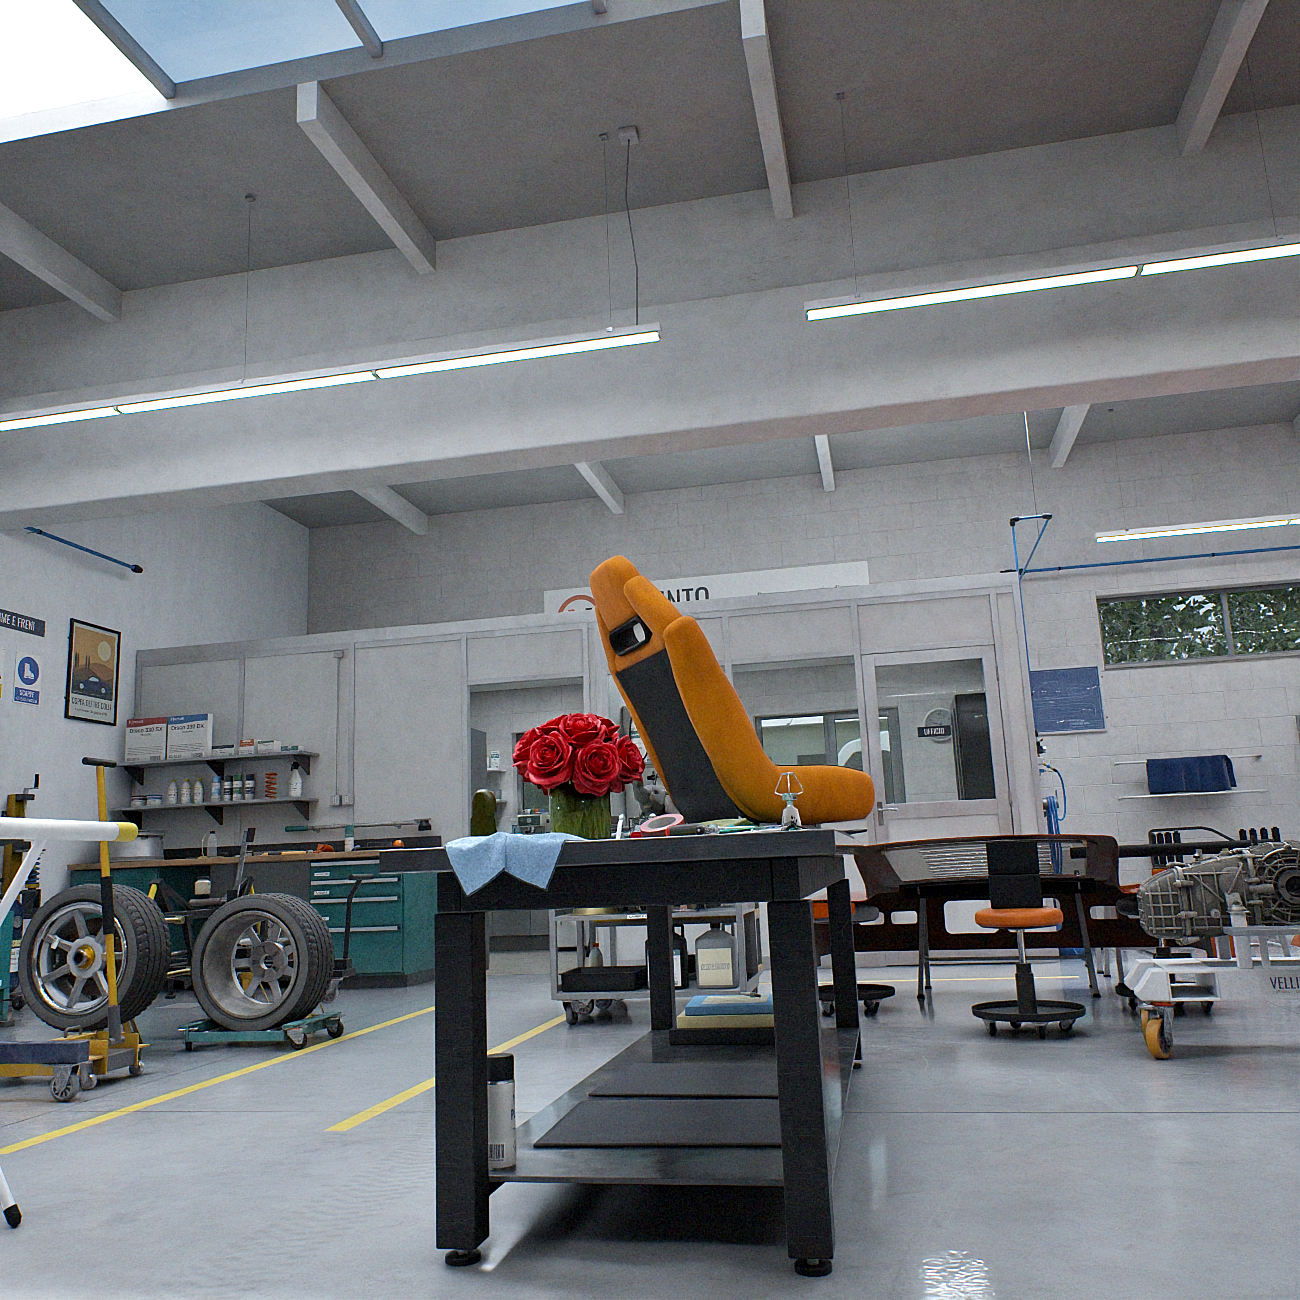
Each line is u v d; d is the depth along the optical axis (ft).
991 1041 14.103
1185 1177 8.011
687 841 6.598
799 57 17.146
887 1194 7.921
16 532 25.595
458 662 27.561
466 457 20.487
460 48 16.757
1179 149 18.956
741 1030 11.845
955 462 34.829
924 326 19.058
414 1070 13.797
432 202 20.448
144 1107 12.184
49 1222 8.094
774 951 6.764
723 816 10.947
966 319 18.928
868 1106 10.738
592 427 19.994
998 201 19.497
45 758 25.919
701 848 6.574
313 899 24.890
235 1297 6.477
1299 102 18.680
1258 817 31.250
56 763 26.252
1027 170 19.489
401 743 27.486
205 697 28.835
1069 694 32.858
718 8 16.091
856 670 25.471
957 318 18.964
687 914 16.903
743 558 35.682
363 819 27.333
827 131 18.924
